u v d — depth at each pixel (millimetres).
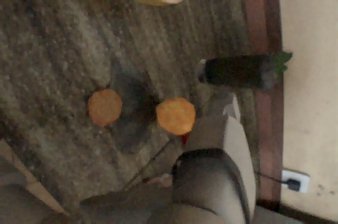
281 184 658
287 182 595
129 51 304
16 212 79
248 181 131
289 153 574
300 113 487
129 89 312
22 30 193
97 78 269
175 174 126
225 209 95
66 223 91
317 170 539
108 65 280
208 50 475
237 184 107
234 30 456
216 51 505
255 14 429
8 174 90
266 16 412
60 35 225
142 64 326
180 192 107
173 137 415
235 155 118
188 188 106
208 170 108
